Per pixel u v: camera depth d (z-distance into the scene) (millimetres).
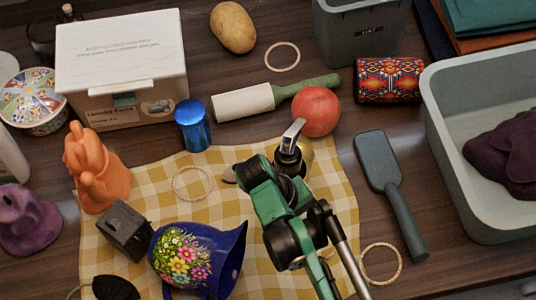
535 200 1019
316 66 1179
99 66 1019
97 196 967
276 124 1119
